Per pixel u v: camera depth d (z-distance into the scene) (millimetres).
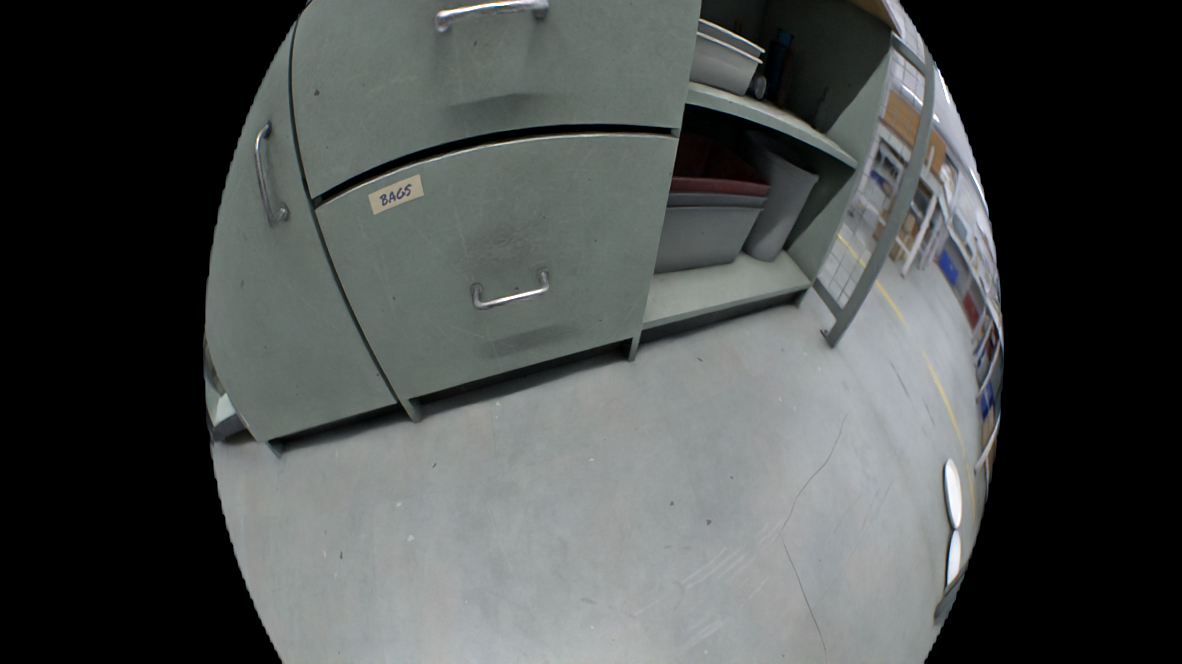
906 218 1299
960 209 2009
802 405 641
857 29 339
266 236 166
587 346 543
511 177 305
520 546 428
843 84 477
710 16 633
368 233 260
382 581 340
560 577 409
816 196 698
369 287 299
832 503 495
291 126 128
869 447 579
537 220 353
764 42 682
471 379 479
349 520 376
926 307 1263
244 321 181
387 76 175
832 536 453
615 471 519
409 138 226
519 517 454
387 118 201
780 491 513
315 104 138
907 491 493
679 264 687
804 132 422
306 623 218
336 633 248
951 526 371
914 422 639
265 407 277
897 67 1886
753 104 419
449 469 478
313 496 370
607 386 619
